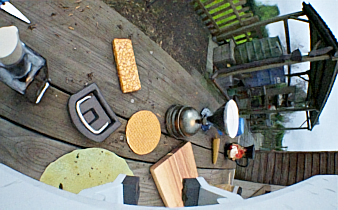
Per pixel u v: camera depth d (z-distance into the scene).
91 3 0.212
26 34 0.129
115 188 0.062
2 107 0.106
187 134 0.324
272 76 2.222
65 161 0.169
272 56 1.783
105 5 0.237
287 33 1.802
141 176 0.277
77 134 0.194
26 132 0.132
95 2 0.219
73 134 0.189
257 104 3.432
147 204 0.277
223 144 0.622
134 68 0.274
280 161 1.472
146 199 0.278
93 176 0.199
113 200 0.060
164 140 0.339
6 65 0.055
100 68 0.233
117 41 0.246
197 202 0.069
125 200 0.067
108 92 0.243
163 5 1.593
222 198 0.053
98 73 0.230
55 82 0.172
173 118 0.333
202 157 0.469
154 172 0.281
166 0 1.655
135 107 0.286
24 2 0.114
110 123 0.239
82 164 0.187
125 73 0.257
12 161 0.108
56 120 0.170
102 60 0.236
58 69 0.175
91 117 0.210
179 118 0.322
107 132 0.216
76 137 0.192
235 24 2.260
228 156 0.598
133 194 0.068
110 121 0.240
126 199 0.067
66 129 0.181
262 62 1.573
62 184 0.154
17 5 0.106
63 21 0.175
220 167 0.588
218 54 2.457
